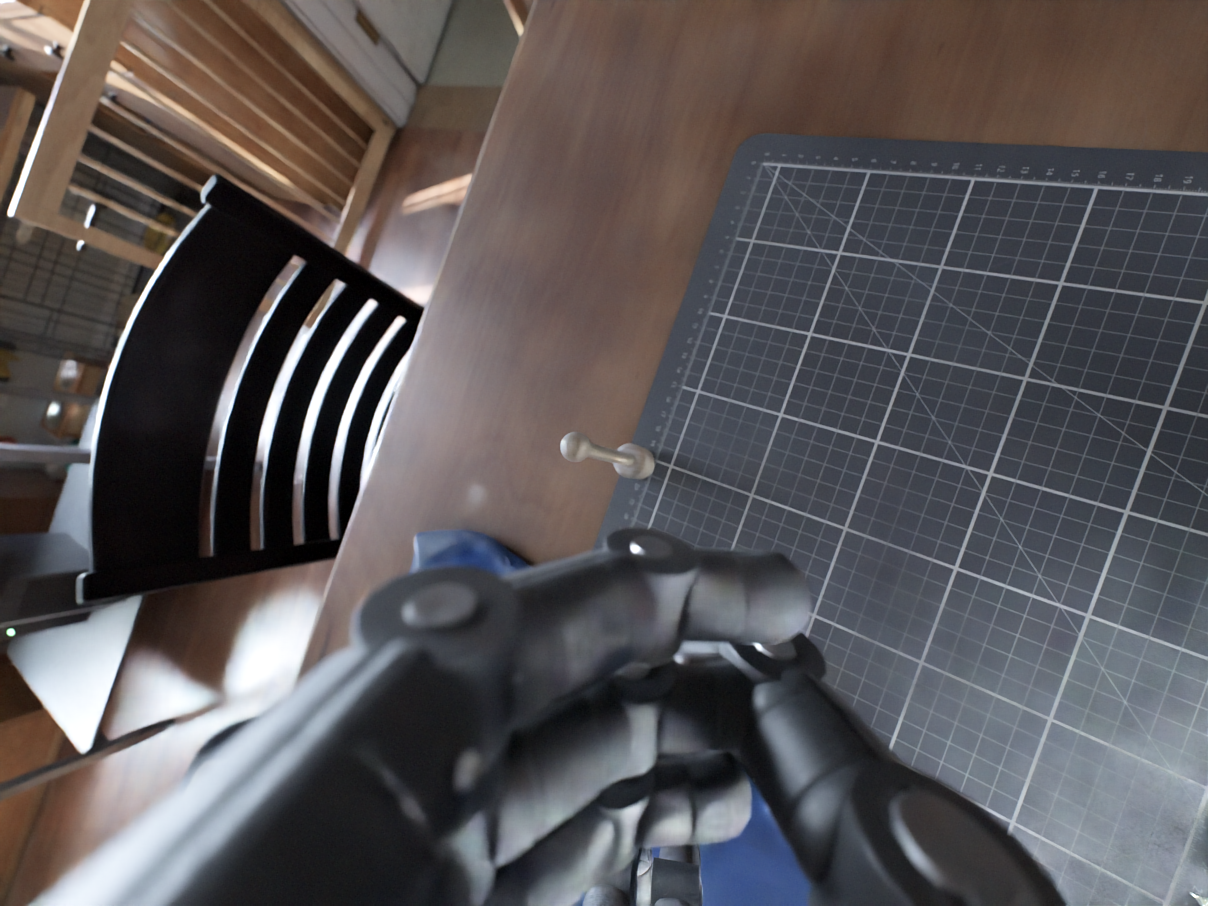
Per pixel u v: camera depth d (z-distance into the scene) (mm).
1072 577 187
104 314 2151
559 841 65
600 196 296
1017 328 204
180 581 424
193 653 1761
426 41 1621
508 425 300
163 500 430
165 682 1800
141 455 417
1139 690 176
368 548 331
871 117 241
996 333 207
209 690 1701
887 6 245
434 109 1641
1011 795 186
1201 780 168
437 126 1627
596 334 285
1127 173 197
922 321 218
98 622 1619
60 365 2082
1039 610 190
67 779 1957
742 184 259
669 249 274
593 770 59
